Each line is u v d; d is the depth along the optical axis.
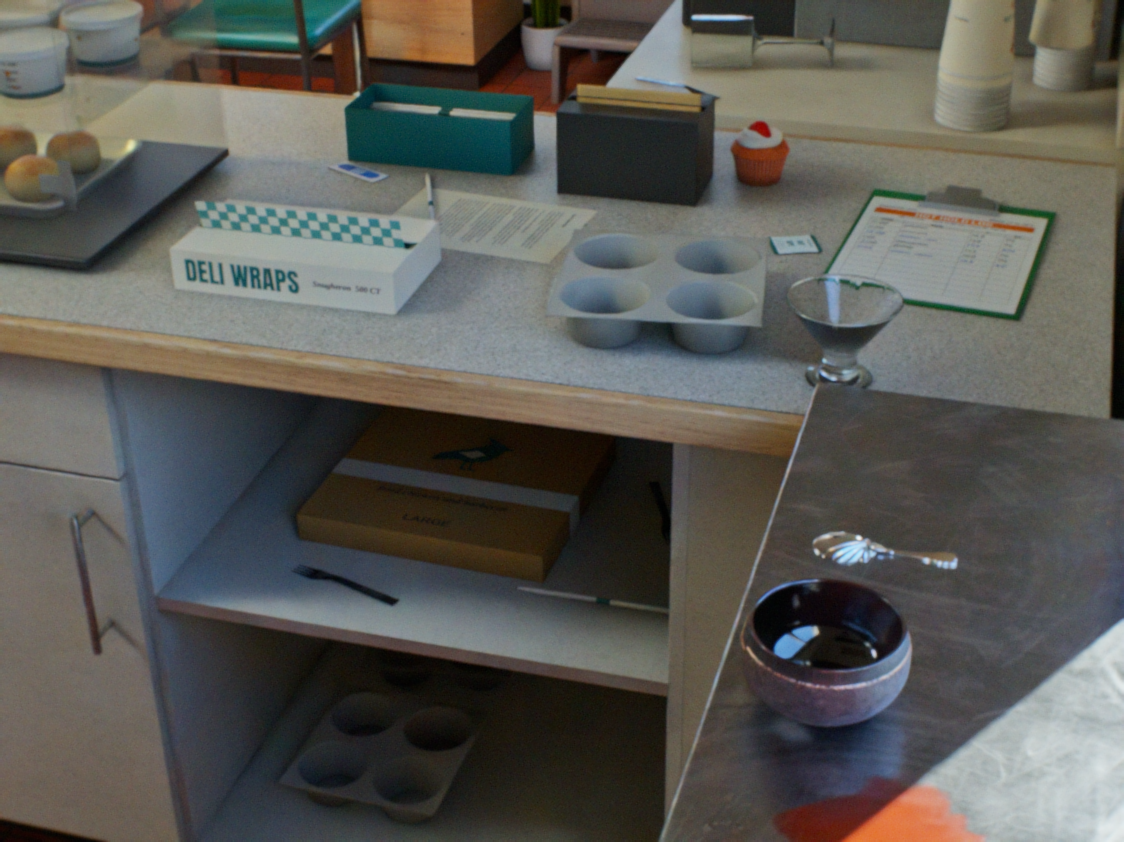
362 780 2.349
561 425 1.784
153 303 1.959
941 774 1.181
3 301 1.970
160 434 2.080
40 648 2.193
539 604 2.094
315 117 2.487
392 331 1.889
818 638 1.281
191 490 2.178
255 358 1.853
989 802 1.155
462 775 2.427
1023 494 1.490
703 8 2.799
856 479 1.515
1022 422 1.597
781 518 1.462
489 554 2.135
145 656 2.146
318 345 1.862
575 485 2.253
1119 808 1.148
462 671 2.554
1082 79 2.538
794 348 1.841
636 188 2.190
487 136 2.259
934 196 2.163
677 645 1.929
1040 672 1.276
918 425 1.595
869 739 1.214
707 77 2.617
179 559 2.170
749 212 2.162
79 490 2.044
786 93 2.550
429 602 2.100
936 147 2.351
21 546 2.116
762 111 2.483
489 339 1.869
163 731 2.211
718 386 1.770
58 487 2.051
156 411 2.062
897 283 1.966
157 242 2.108
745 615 1.344
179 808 2.284
